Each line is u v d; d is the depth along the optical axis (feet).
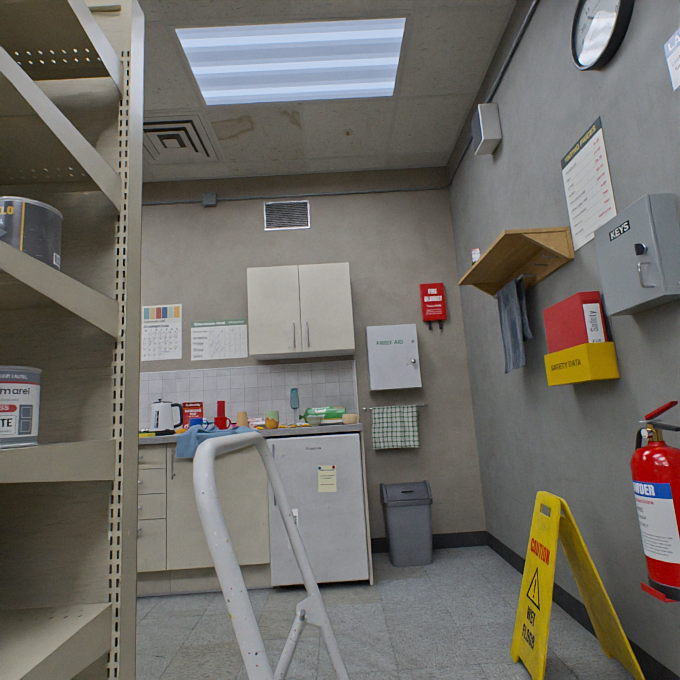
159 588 8.389
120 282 3.066
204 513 1.446
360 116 9.604
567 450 6.363
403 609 7.112
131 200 3.227
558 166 6.146
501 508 9.151
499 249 6.495
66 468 2.345
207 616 7.312
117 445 2.882
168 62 7.868
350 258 11.287
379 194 11.586
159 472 8.538
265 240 11.355
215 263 11.244
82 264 3.165
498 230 8.423
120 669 2.682
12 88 2.296
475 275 7.688
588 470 5.855
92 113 3.366
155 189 11.572
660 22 4.185
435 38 7.717
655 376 4.528
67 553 2.841
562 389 6.401
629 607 5.171
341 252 11.313
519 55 7.121
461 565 8.956
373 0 6.935
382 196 11.577
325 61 8.059
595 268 5.435
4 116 2.492
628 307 4.475
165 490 8.483
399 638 6.203
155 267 11.216
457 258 11.197
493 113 8.071
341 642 6.193
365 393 10.716
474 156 9.502
